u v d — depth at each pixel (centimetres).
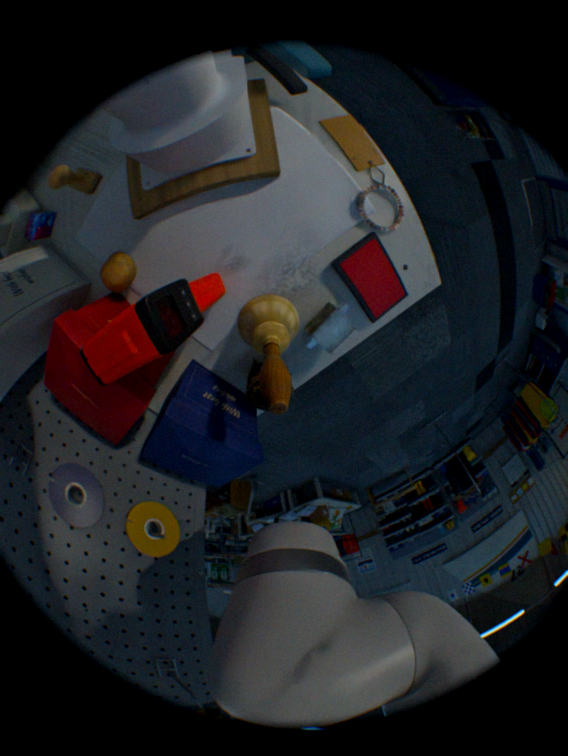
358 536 409.8
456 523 272.9
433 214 77.7
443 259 99.5
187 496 26.7
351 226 18.5
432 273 23.3
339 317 23.2
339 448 221.1
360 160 12.3
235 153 9.7
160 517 16.2
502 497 227.1
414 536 302.8
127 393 14.1
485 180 45.1
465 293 118.8
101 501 11.1
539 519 115.3
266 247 19.0
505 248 86.5
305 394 157.2
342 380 155.0
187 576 16.2
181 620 9.5
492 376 210.9
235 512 198.9
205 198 13.7
